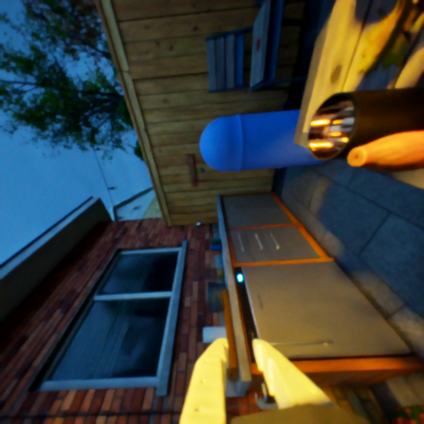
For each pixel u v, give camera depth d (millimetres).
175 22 1349
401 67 193
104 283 1943
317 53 327
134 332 2352
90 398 1084
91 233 2685
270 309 941
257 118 1096
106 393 1098
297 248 1362
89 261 2149
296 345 792
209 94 1642
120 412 1022
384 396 931
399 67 194
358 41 243
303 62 1438
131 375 1961
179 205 2441
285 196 1980
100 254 2247
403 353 754
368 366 735
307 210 1544
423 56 172
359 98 162
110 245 2394
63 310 1611
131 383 1174
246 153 1120
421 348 740
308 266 1168
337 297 969
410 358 746
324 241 1339
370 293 969
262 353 77
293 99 1641
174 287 1799
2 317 1554
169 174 2143
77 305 1643
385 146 92
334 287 1022
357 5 238
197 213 2534
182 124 1797
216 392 54
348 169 1056
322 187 1314
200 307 1533
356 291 991
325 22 300
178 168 2097
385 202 847
